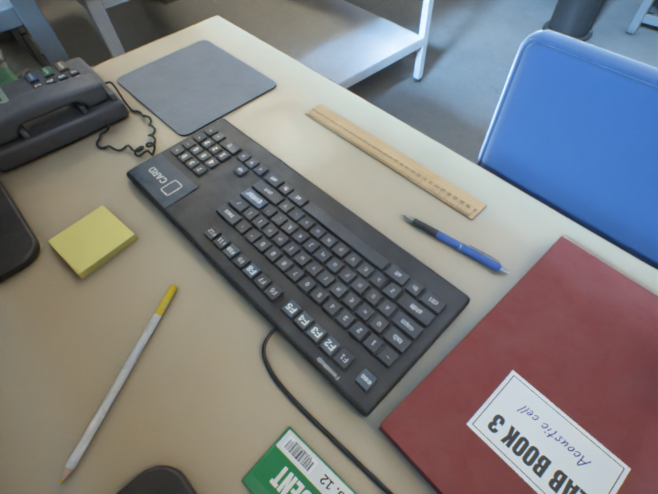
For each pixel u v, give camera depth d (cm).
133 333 42.9
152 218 52.5
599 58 44.4
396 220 51.2
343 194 54.1
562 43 46.3
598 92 45.3
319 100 66.7
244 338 42.3
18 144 57.0
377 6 245.5
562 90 47.8
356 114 64.2
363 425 37.0
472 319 42.9
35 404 38.8
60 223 52.4
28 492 34.5
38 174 58.0
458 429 35.1
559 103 48.7
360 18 189.6
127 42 182.3
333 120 63.0
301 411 37.7
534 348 39.2
